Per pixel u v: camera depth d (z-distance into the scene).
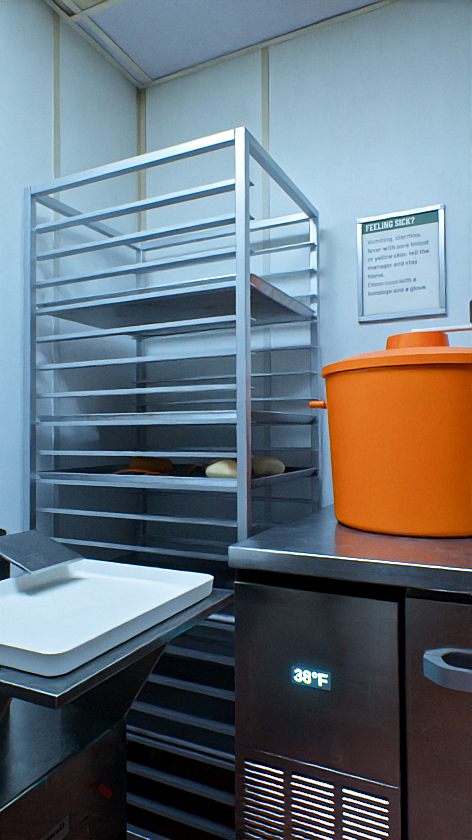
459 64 1.540
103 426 1.817
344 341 1.674
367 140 1.652
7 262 1.477
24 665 0.604
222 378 1.744
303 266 1.736
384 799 0.894
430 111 1.573
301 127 1.746
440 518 1.040
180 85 1.950
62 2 1.623
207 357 1.261
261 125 1.808
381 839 0.893
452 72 1.548
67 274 1.678
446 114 1.553
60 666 0.593
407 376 1.043
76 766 0.885
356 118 1.668
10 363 1.482
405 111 1.604
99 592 0.901
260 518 1.788
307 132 1.737
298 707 0.957
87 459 1.746
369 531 1.118
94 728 0.959
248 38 1.772
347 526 1.191
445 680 0.804
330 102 1.705
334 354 1.687
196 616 0.801
